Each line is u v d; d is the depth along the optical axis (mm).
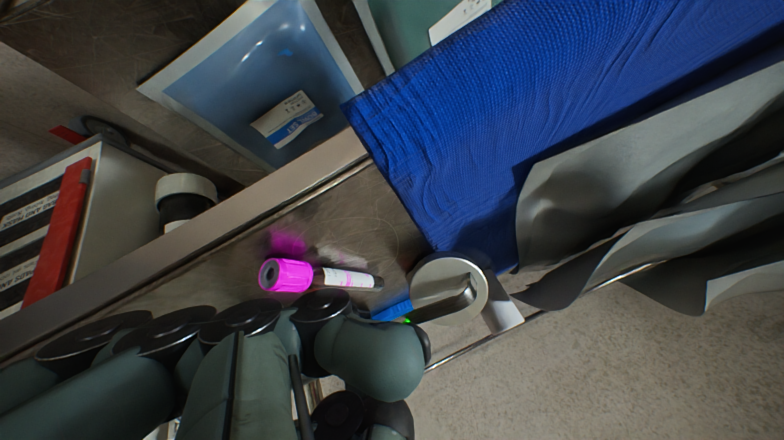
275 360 54
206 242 111
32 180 662
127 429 51
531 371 456
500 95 101
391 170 106
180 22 369
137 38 368
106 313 114
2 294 514
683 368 412
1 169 780
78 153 663
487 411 453
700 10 111
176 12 362
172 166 923
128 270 118
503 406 449
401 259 204
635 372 423
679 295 235
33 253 543
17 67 645
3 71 644
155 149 861
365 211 130
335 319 62
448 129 103
